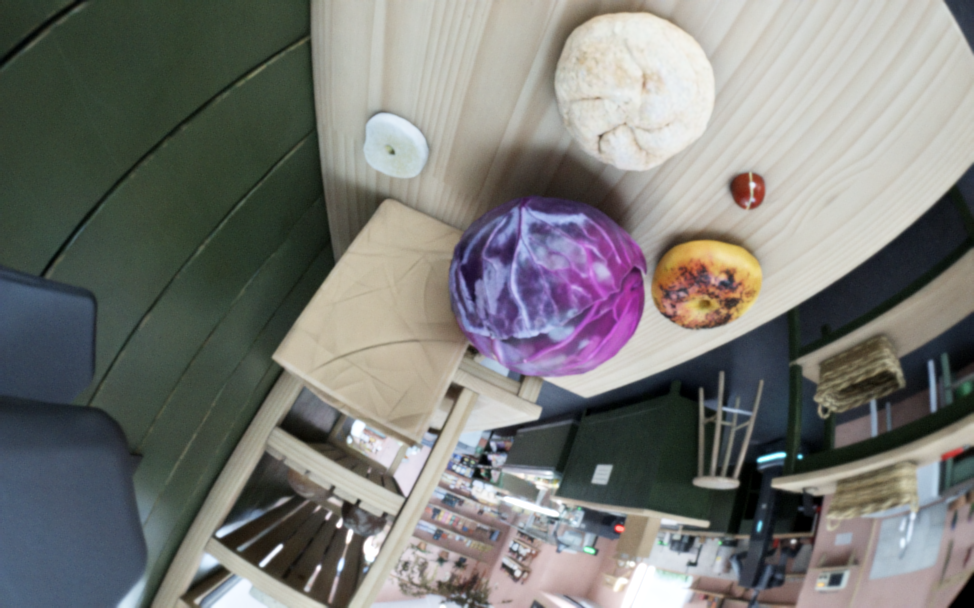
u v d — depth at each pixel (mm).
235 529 567
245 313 421
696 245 270
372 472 1189
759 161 207
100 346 191
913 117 109
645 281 351
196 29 180
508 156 312
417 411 299
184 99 203
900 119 118
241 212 333
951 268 392
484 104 283
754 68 168
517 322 239
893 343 660
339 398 295
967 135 74
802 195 203
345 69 311
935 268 468
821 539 1110
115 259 192
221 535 528
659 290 303
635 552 1403
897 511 598
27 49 74
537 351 245
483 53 249
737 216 248
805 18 127
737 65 173
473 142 317
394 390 308
